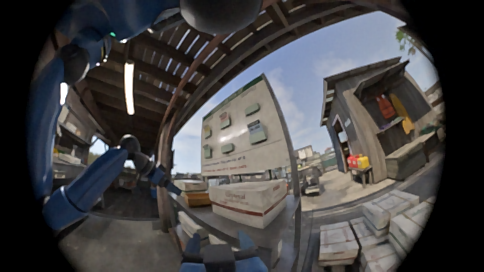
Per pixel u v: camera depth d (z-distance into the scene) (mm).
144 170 190
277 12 304
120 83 687
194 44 816
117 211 584
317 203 1240
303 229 698
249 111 703
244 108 779
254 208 212
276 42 770
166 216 895
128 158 153
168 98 1387
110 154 101
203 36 620
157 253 294
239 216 242
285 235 722
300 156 2646
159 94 1260
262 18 562
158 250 343
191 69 757
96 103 681
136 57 633
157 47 579
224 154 808
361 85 702
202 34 597
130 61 494
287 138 502
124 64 509
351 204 547
